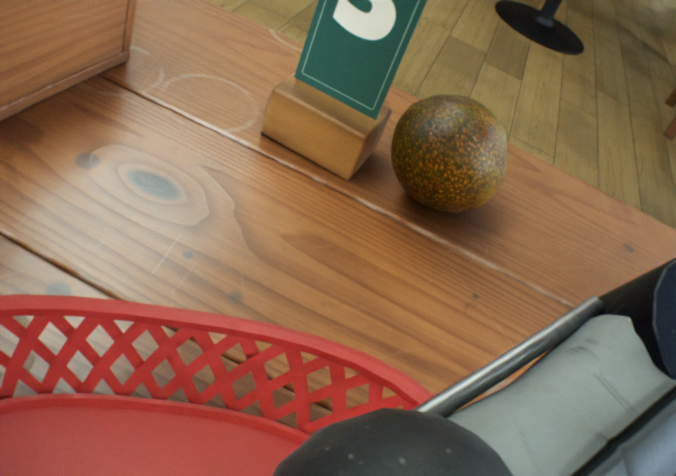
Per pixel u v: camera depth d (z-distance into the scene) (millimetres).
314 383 295
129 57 437
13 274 282
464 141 355
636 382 50
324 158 408
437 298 362
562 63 2872
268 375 291
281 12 2284
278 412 266
